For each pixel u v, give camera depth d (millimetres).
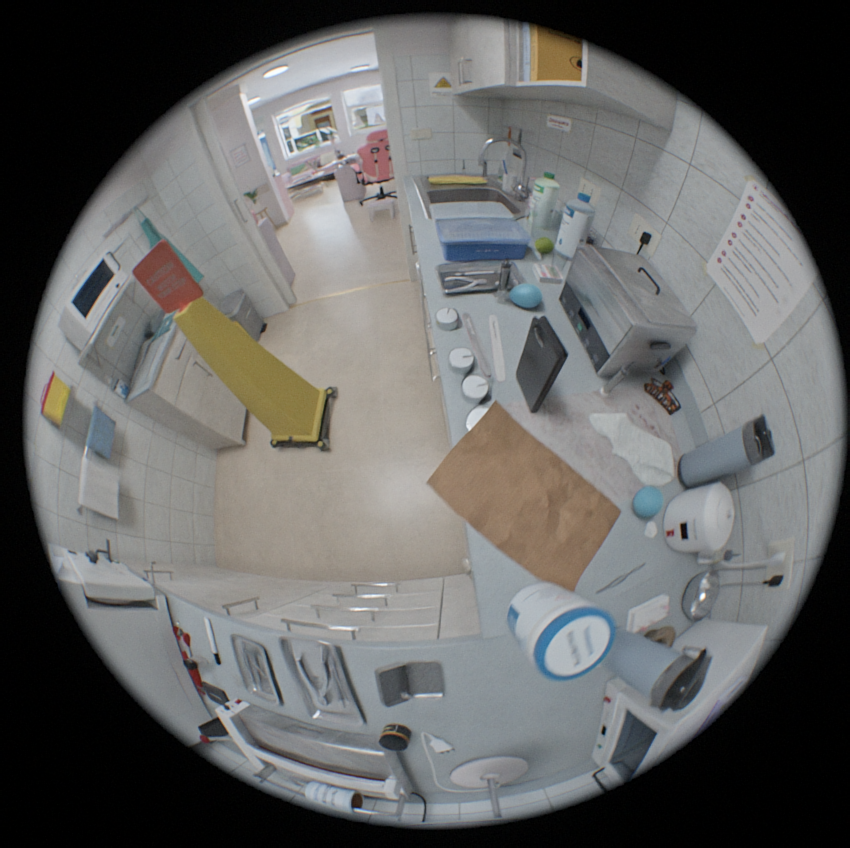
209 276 1285
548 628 200
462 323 557
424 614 557
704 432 378
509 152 820
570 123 365
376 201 2320
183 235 862
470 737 217
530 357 406
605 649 172
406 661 308
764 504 181
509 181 853
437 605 626
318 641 305
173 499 935
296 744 142
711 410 357
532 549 376
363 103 2313
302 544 1206
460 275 623
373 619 519
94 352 390
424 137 826
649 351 398
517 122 612
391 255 2094
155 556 658
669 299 347
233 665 265
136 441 720
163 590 321
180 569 701
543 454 434
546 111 406
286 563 1161
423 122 730
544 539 380
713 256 229
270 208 2445
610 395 471
